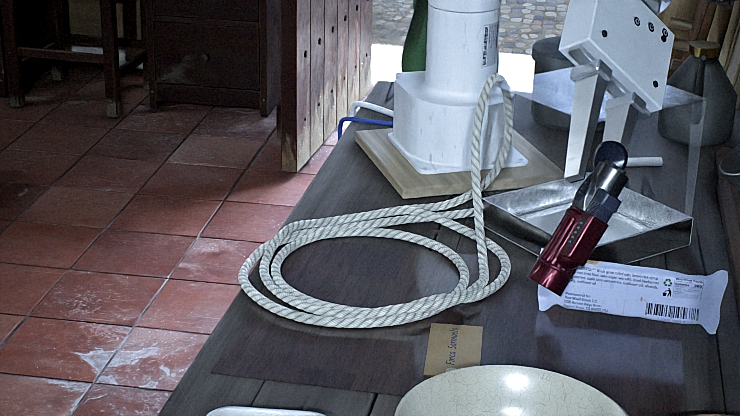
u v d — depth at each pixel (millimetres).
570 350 1096
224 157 3878
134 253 3239
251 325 1124
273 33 4203
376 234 1301
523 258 1267
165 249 3266
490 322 1139
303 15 3603
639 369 1069
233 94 4209
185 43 4168
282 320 1134
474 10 1396
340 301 1170
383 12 5528
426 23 1588
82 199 3552
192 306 2982
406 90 1462
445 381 919
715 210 1391
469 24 1401
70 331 2859
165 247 3277
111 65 4106
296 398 1016
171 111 4259
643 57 1118
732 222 1296
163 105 4314
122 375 2689
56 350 2779
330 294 1182
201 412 994
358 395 1023
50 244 3278
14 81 4209
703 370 1072
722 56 1894
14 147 3913
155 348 2797
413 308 1127
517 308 1165
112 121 4154
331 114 4015
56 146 3930
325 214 1356
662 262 1266
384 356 1079
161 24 4157
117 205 3519
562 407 920
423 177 1422
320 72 3840
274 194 3619
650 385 1046
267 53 4144
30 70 4523
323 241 1290
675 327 1139
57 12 4427
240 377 1044
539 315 1154
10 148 3904
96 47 4685
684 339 1121
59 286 3060
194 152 3911
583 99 1070
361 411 1001
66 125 4109
